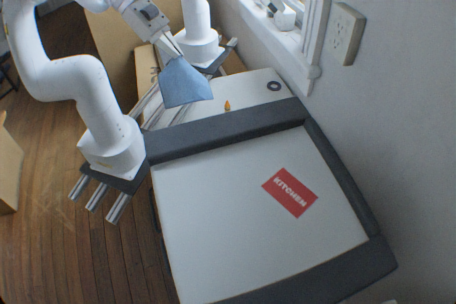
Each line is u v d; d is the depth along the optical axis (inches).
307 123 17.78
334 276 11.48
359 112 20.59
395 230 18.66
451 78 10.62
